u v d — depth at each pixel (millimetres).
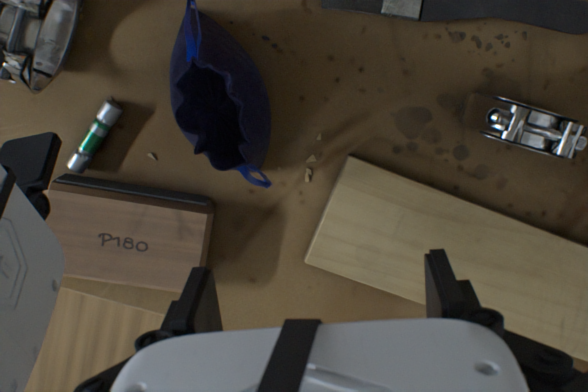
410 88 448
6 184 264
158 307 475
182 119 319
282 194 460
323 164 457
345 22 433
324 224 459
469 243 471
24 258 270
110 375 191
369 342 158
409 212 461
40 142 341
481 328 161
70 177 437
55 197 421
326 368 150
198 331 208
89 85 431
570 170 472
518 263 478
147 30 425
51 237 295
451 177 466
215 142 336
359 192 455
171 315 220
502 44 445
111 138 441
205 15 413
